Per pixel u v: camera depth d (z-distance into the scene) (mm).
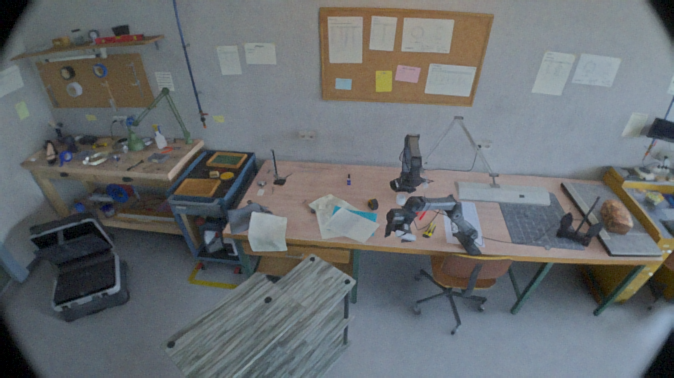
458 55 1931
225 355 1039
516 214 1997
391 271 2535
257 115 2376
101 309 2152
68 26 2037
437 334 2085
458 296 2202
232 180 2217
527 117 2141
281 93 2242
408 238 1396
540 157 2326
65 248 2073
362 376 1860
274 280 2459
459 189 1865
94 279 2147
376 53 1984
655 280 2336
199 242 2698
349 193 2185
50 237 2136
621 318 2088
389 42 1931
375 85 2118
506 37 1832
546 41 1809
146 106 2398
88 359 1850
